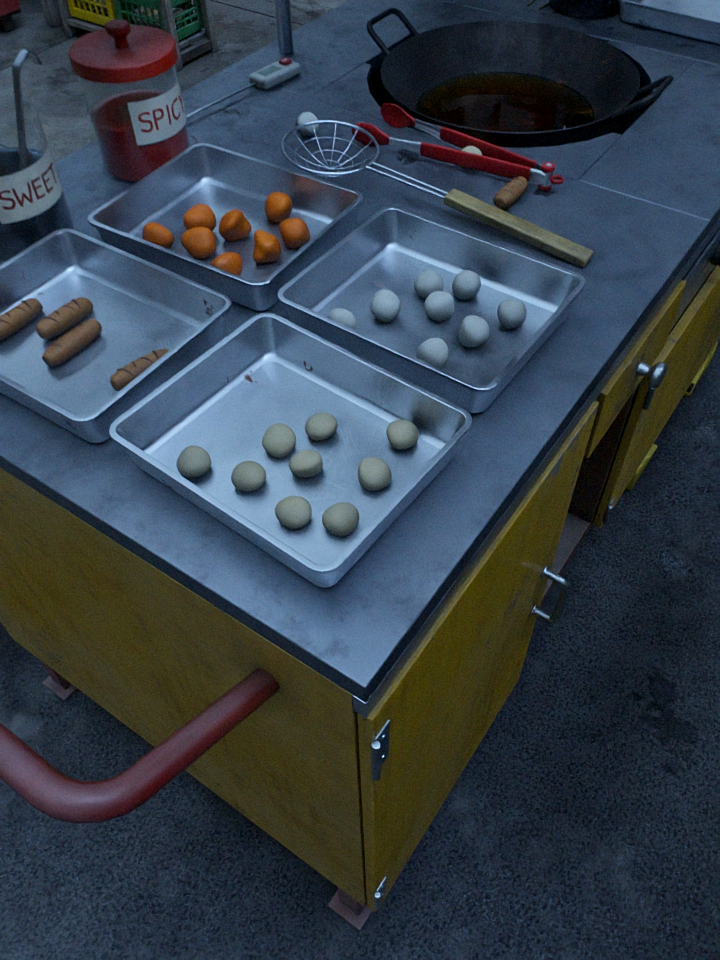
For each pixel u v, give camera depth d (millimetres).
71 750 1366
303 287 790
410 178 934
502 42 1275
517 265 807
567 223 914
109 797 523
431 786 982
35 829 1283
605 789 1310
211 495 658
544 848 1253
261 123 1081
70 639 1048
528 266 801
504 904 1203
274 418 714
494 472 675
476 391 678
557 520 903
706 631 1494
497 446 694
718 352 1997
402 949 1167
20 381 751
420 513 648
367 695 562
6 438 709
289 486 663
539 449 691
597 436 870
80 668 1144
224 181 969
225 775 1035
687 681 1430
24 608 1095
